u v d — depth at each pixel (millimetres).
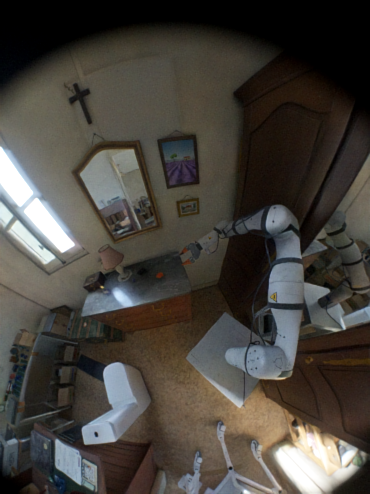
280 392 400
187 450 413
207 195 613
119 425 335
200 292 1614
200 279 1466
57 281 908
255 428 423
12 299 709
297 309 144
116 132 241
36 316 1034
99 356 1199
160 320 1113
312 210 195
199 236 903
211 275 1440
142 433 558
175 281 758
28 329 845
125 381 716
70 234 615
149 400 769
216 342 468
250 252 648
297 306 145
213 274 1430
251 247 622
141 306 756
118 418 375
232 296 1104
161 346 1216
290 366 130
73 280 972
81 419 599
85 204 485
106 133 231
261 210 229
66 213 475
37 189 294
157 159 397
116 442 434
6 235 347
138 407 572
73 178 342
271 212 191
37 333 766
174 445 460
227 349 433
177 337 1259
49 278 836
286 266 177
